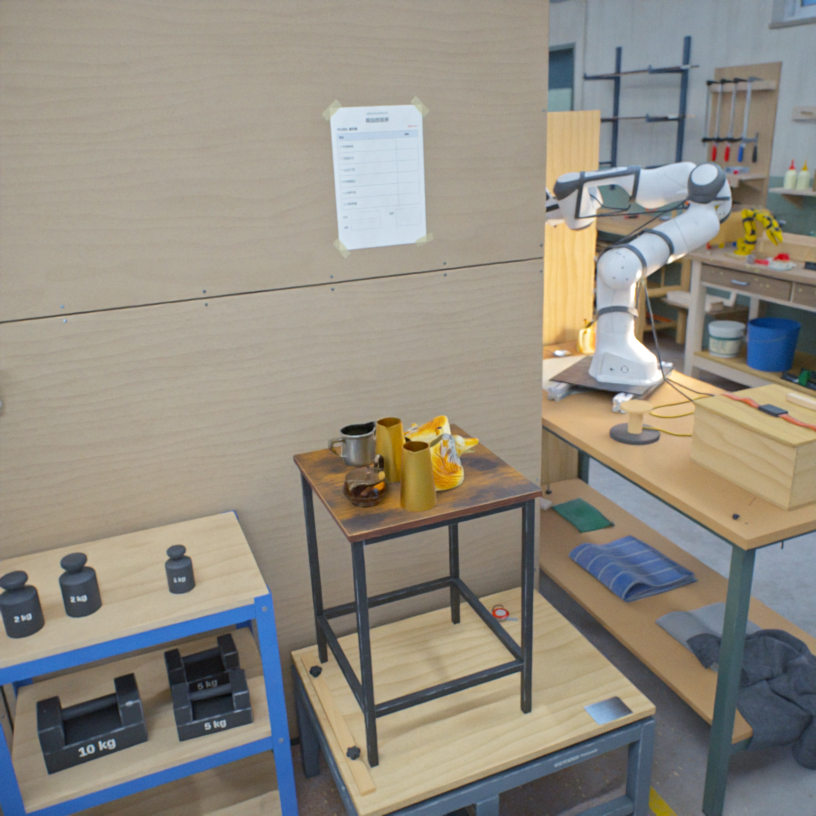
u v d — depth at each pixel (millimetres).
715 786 1845
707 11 4987
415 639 1987
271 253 1688
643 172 2336
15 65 1408
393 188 1747
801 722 1897
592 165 2768
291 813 1682
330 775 2066
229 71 1546
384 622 2110
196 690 1695
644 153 5763
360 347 1836
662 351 5517
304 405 1827
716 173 2174
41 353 1573
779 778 1996
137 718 1554
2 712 1775
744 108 4824
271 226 1671
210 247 1636
